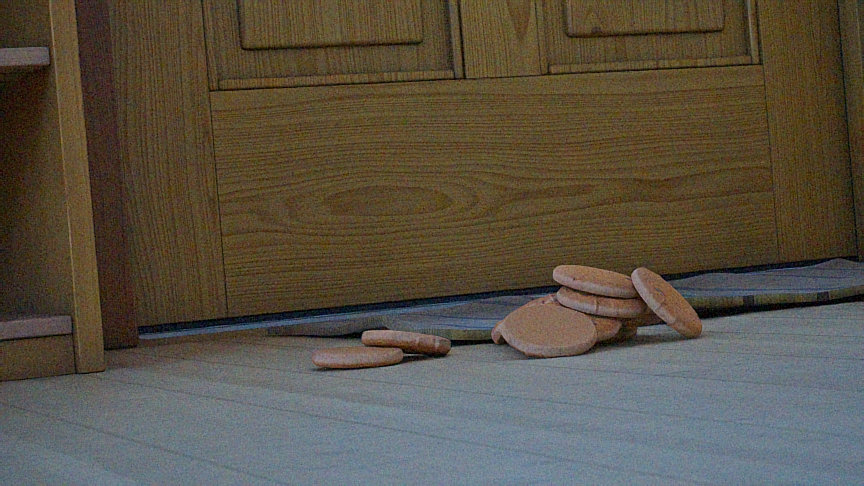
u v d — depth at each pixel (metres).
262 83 1.920
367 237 1.959
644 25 2.105
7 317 1.497
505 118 2.027
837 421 0.733
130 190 1.859
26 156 1.529
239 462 0.761
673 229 2.107
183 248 1.879
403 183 1.977
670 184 2.107
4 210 1.634
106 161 1.724
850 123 2.196
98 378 1.349
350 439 0.812
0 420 1.059
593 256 2.066
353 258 1.952
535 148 2.040
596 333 1.207
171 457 0.800
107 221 1.723
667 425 0.767
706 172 2.126
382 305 1.968
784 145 2.169
